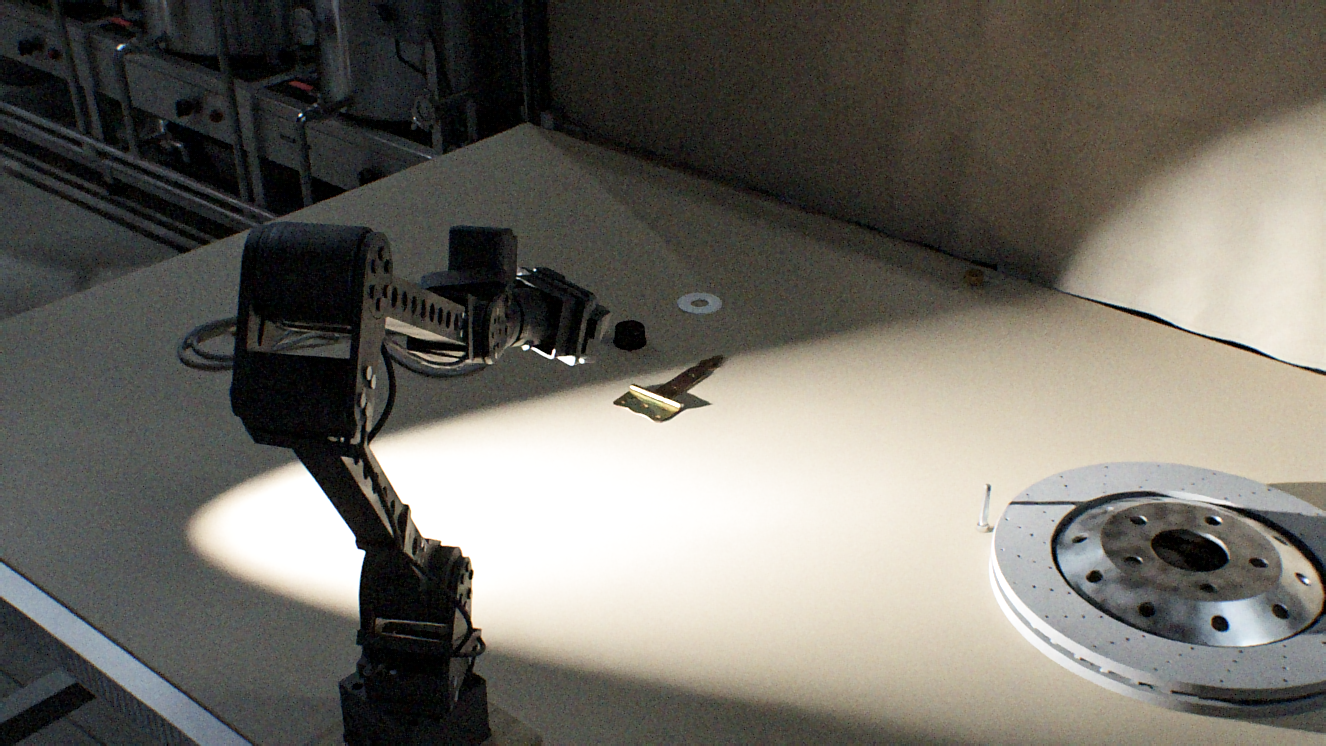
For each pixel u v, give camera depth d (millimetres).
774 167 2473
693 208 2444
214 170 4324
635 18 2546
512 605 1619
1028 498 1717
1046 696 1504
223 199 3840
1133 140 2054
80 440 1889
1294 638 1524
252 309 1052
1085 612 1554
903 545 1704
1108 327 2112
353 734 1421
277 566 1678
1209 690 1469
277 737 1461
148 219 4266
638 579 1655
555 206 2452
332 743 1433
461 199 2475
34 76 5088
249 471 1831
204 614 1612
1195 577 1575
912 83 2232
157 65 3992
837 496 1782
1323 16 1852
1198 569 1670
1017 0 2087
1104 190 2103
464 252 1498
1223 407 1941
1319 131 1900
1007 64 2132
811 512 1756
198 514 1760
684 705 1492
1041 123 2135
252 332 1055
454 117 3593
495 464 1840
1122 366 2025
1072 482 1743
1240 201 1994
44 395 1977
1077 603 1566
